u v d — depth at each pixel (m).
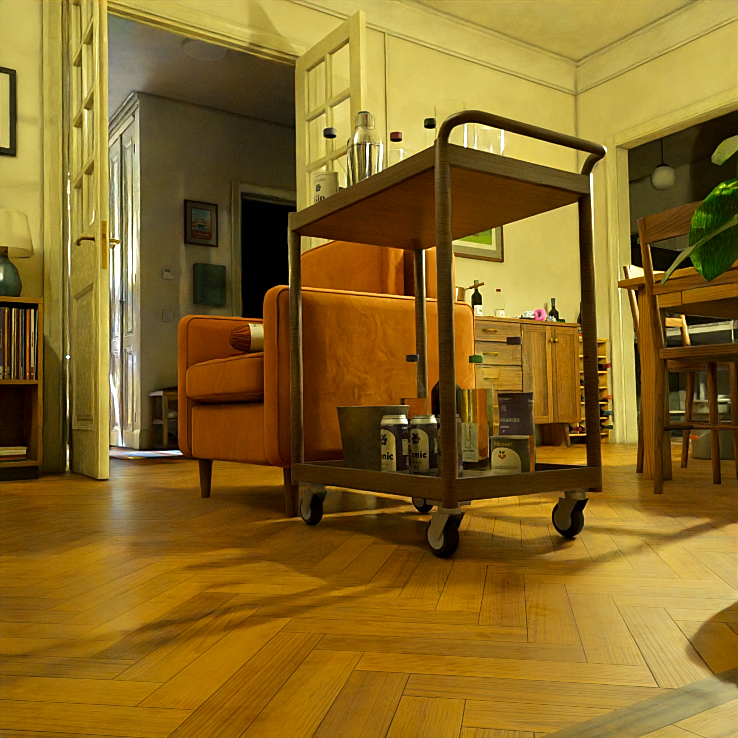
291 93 6.243
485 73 5.452
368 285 2.198
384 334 2.027
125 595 1.115
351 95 4.047
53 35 3.765
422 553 1.395
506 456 1.427
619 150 5.667
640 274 3.172
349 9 4.757
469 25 5.171
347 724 0.640
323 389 1.911
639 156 7.982
